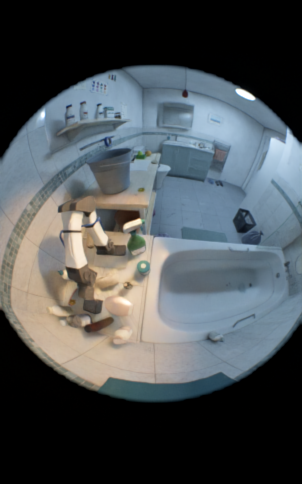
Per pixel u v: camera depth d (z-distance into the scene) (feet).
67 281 1.640
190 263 2.970
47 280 1.091
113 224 4.183
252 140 3.562
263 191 3.380
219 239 4.514
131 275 1.860
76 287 1.607
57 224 1.426
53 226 1.326
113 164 1.332
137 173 2.480
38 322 0.377
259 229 3.877
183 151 5.622
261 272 2.835
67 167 1.315
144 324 1.416
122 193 1.968
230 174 7.344
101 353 0.565
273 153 1.634
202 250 2.323
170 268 2.919
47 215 1.149
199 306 2.669
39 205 0.932
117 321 1.353
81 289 0.956
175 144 5.201
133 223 1.414
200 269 3.282
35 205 0.846
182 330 1.368
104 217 3.357
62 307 1.080
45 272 1.080
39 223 0.988
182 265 3.029
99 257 1.988
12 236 0.436
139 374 0.316
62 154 1.036
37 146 0.402
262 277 2.703
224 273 3.239
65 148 1.027
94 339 0.866
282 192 1.977
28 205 0.700
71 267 0.902
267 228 3.266
